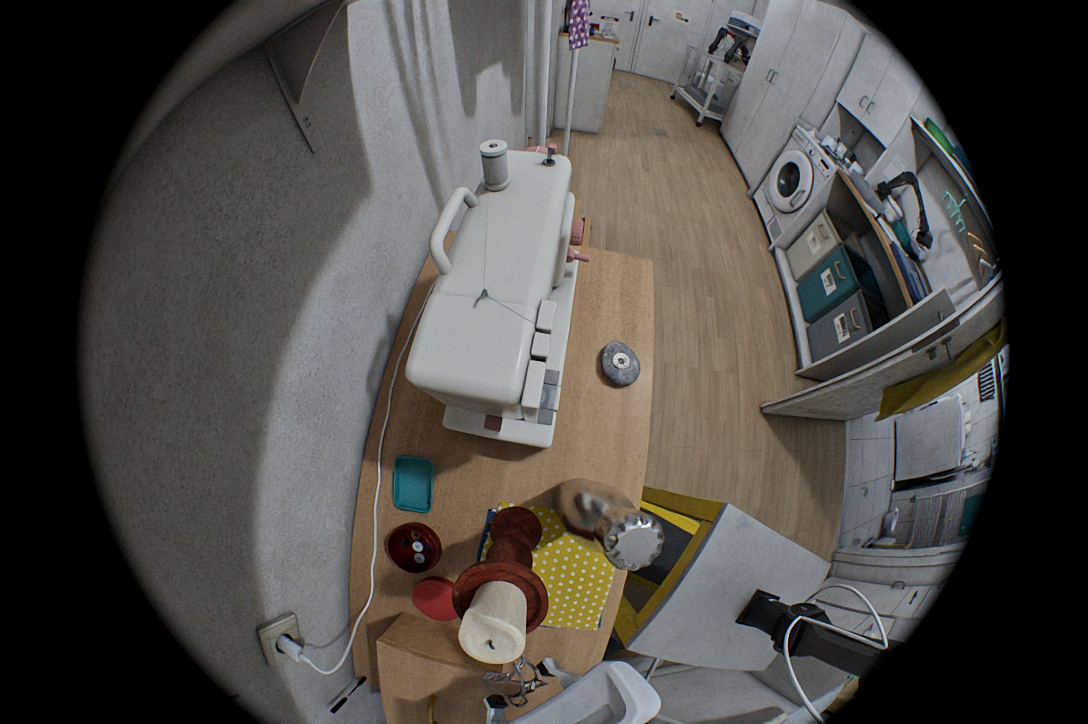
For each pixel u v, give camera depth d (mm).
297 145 162
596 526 189
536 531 360
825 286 1111
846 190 843
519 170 265
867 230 958
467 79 435
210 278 117
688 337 1313
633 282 521
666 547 711
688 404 1197
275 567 168
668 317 1347
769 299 1428
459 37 321
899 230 620
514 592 153
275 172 151
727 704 298
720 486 1063
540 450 414
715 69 2319
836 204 971
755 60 1143
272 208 165
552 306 211
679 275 1441
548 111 1666
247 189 128
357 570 323
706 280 1442
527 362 198
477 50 409
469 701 173
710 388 1225
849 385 655
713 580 322
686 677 593
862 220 928
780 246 1500
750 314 1380
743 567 325
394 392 436
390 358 456
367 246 340
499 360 193
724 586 315
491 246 227
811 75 631
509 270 219
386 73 224
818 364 1073
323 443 298
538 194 251
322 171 212
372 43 166
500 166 226
